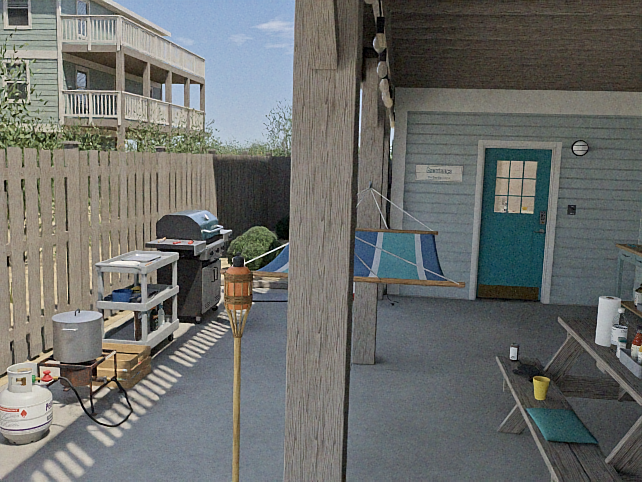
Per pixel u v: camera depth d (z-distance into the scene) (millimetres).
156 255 5957
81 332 4338
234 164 11627
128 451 3801
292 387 2079
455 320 7182
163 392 4754
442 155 8102
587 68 6135
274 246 9618
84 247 6141
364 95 5258
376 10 2692
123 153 6910
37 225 5321
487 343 6307
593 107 7786
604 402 4827
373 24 4365
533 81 7362
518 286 8270
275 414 4412
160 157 7981
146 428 4125
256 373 5231
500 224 8197
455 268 8267
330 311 2031
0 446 3814
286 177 14739
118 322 6661
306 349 2057
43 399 3855
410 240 4575
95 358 4439
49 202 5488
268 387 4923
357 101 2003
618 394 4097
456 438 4118
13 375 3796
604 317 3667
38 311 5396
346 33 1914
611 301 3638
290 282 2035
